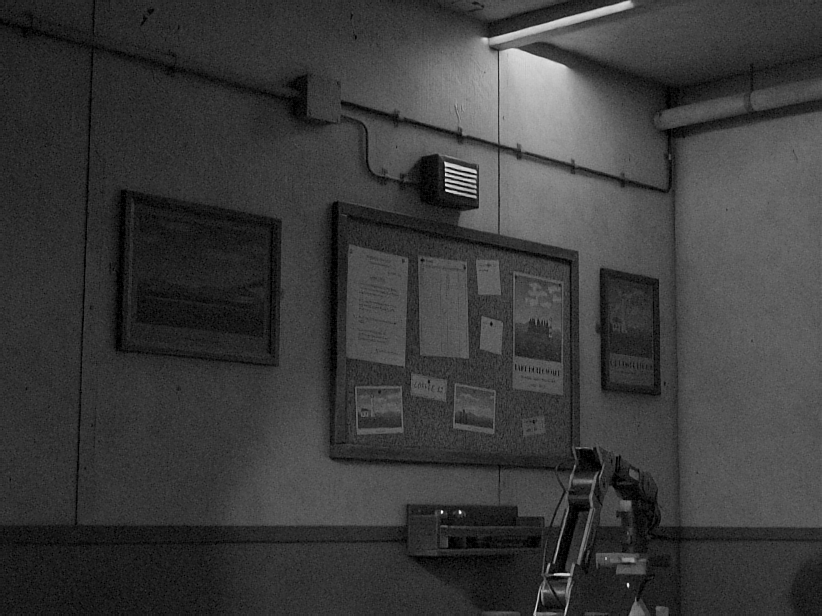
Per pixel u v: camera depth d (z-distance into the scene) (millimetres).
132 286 2966
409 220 3534
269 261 3227
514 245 3801
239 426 3140
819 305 4021
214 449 3088
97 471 2881
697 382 4254
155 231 3018
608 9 3580
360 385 3384
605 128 4158
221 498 3090
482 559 3643
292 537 3212
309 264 3322
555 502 3860
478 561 3632
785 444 4048
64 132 2895
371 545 3382
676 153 4381
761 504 4079
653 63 4160
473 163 3661
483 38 3817
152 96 3053
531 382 3812
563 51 4052
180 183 3085
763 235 4158
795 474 4019
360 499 3370
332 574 3290
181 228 3065
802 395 4028
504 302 3766
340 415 3321
